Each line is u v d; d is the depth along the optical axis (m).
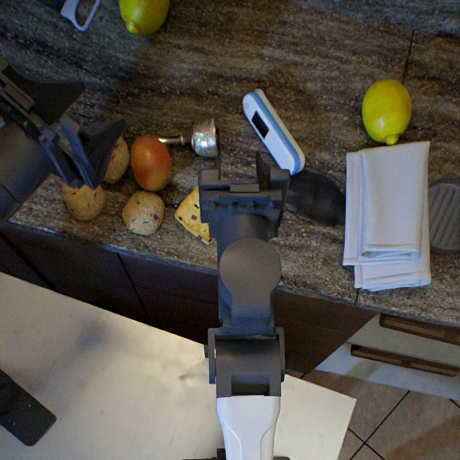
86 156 0.572
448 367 1.618
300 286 0.921
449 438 1.825
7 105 0.548
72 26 0.940
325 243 0.929
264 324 0.522
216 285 1.027
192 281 1.035
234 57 0.949
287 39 0.955
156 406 0.967
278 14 0.958
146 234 0.908
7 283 0.974
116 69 0.938
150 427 0.964
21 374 0.962
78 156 0.585
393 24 0.962
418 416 1.827
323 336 1.226
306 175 0.937
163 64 0.942
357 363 1.713
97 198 0.894
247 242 0.489
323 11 0.962
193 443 0.964
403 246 0.851
